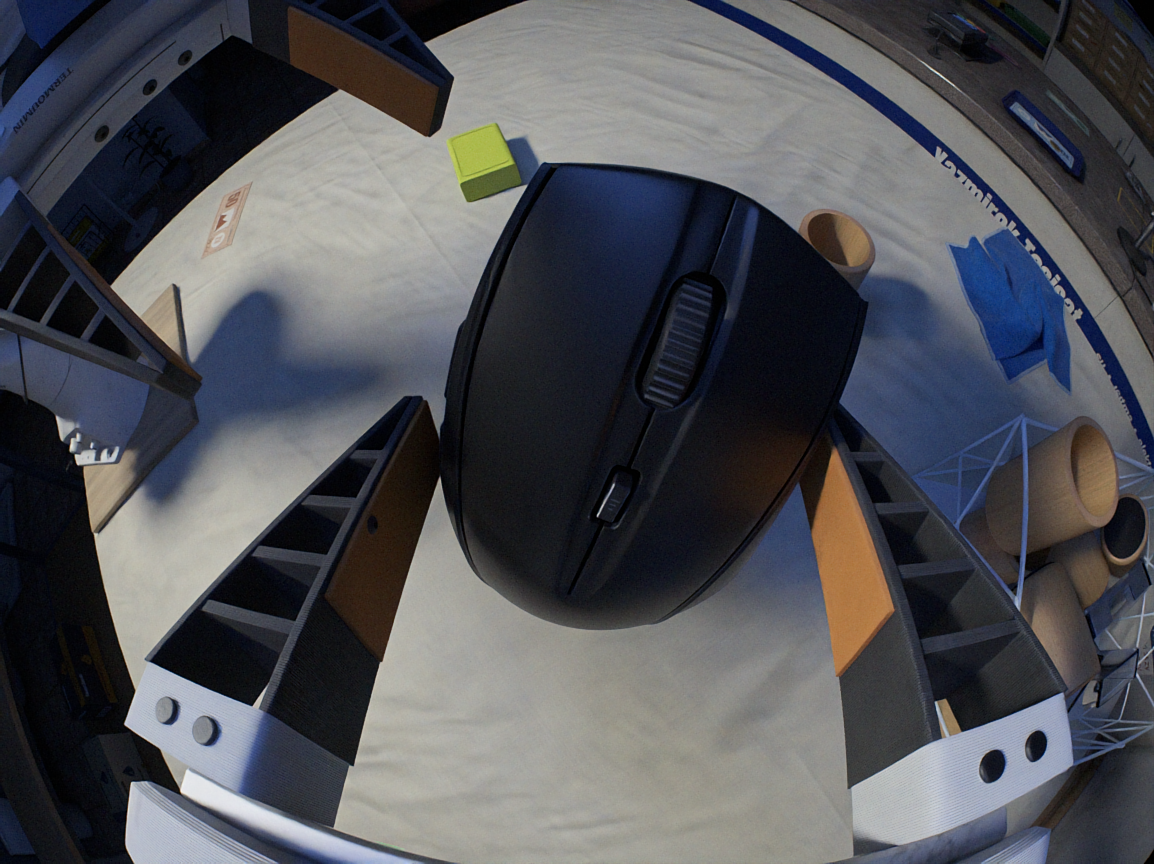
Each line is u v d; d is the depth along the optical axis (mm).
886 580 57
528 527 82
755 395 70
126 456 512
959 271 431
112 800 789
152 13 53
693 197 63
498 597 412
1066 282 480
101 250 2046
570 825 345
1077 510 166
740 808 329
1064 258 461
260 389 512
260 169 652
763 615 377
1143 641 243
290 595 77
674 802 340
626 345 69
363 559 75
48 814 374
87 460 518
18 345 308
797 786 326
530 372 74
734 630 377
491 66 633
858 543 66
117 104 65
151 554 477
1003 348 395
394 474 87
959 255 437
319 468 471
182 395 73
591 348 70
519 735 376
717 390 69
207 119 2287
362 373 494
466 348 78
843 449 77
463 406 83
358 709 70
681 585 87
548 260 69
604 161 533
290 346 521
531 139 562
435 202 550
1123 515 230
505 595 99
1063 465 177
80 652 1009
